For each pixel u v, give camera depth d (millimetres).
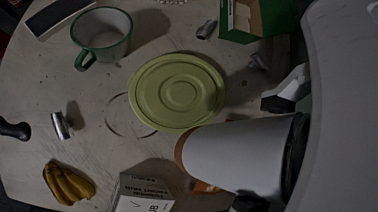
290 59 343
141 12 270
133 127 279
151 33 280
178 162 153
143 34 276
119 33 255
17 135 196
